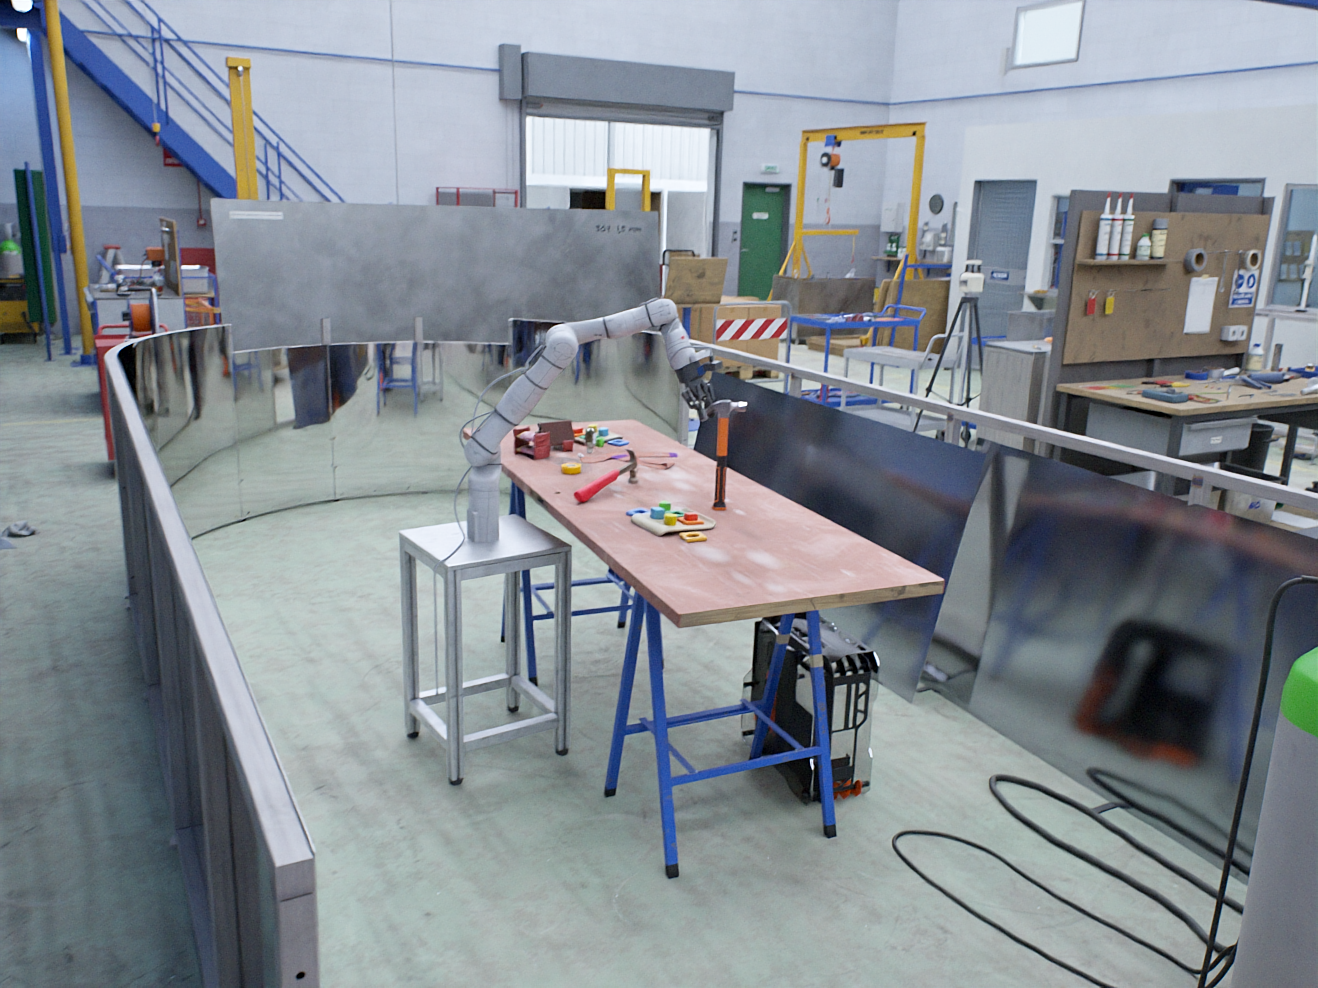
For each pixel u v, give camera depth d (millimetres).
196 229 13186
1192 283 5881
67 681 3973
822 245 17525
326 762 3462
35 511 5984
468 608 4777
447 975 2542
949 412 4004
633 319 3180
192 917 2635
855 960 2634
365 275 7006
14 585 4892
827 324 8855
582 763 3501
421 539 3392
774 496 3471
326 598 4843
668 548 2919
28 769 3378
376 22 13597
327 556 5397
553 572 5267
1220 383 5753
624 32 15135
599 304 7802
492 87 14454
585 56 14952
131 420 3319
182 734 2931
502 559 3254
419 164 14239
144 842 3021
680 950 2648
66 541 5504
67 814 3145
